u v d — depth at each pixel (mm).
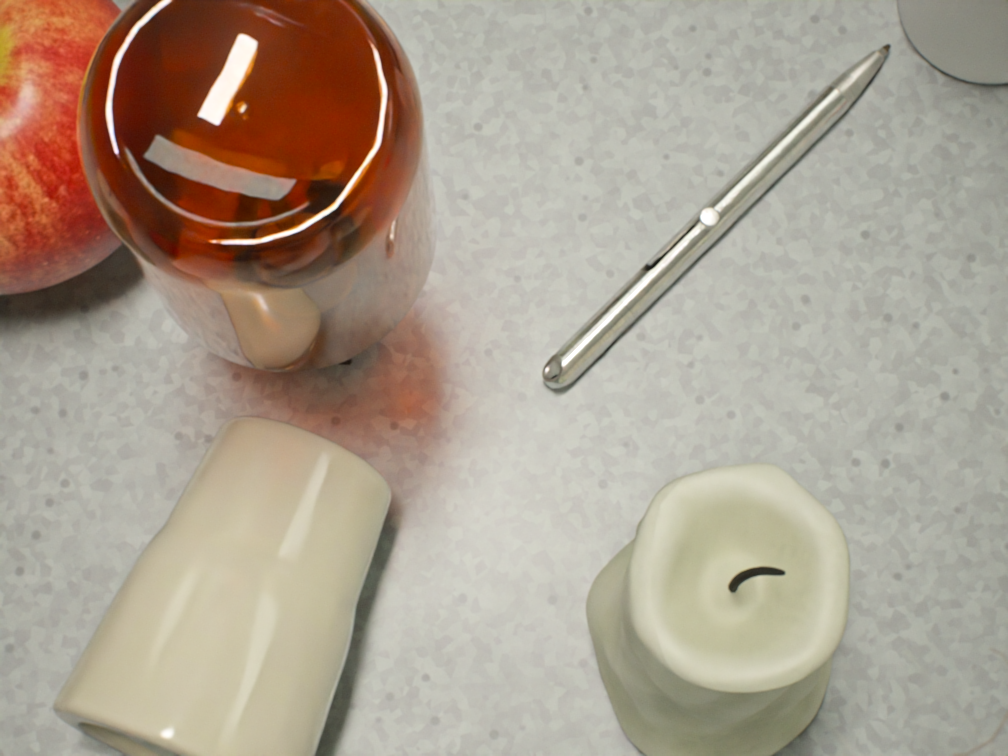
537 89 611
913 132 608
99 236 558
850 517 587
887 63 612
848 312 598
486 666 580
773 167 598
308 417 594
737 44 613
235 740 523
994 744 575
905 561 585
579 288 600
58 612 584
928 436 591
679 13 615
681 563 475
